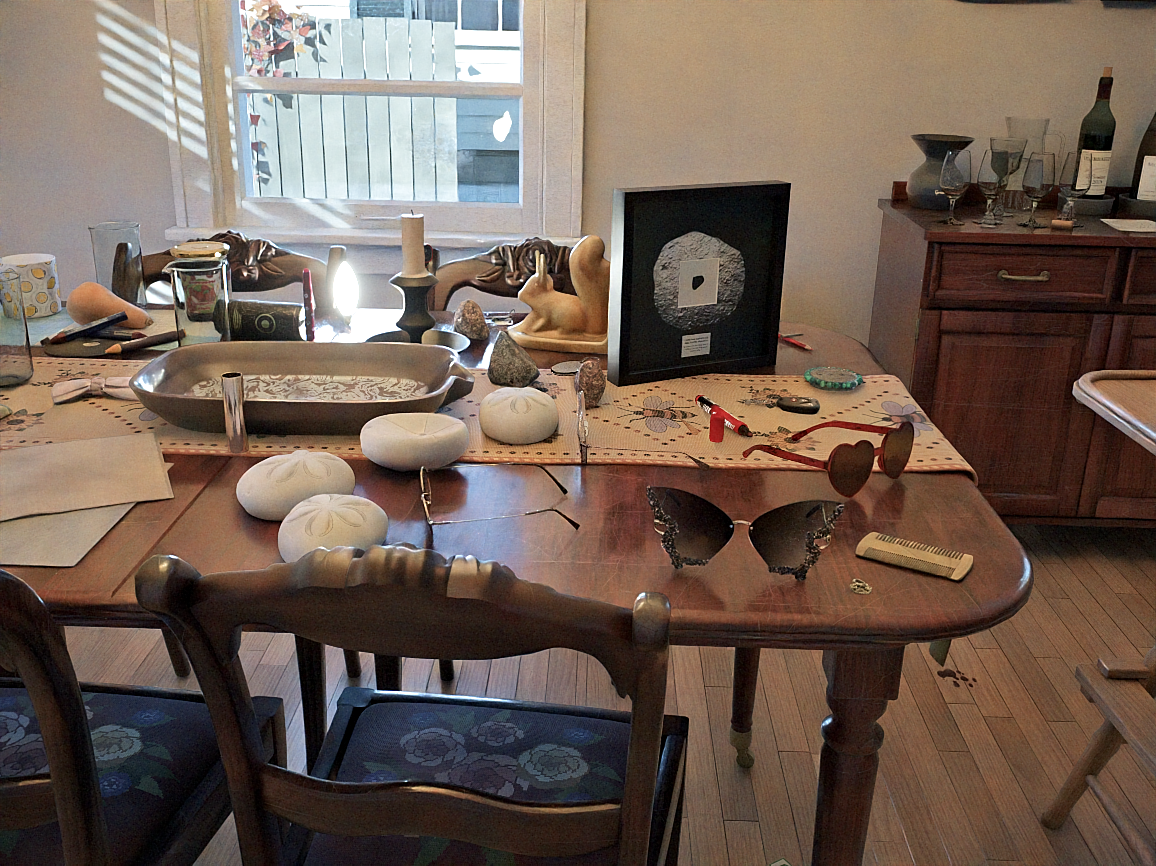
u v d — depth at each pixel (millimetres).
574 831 929
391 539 1022
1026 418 2516
